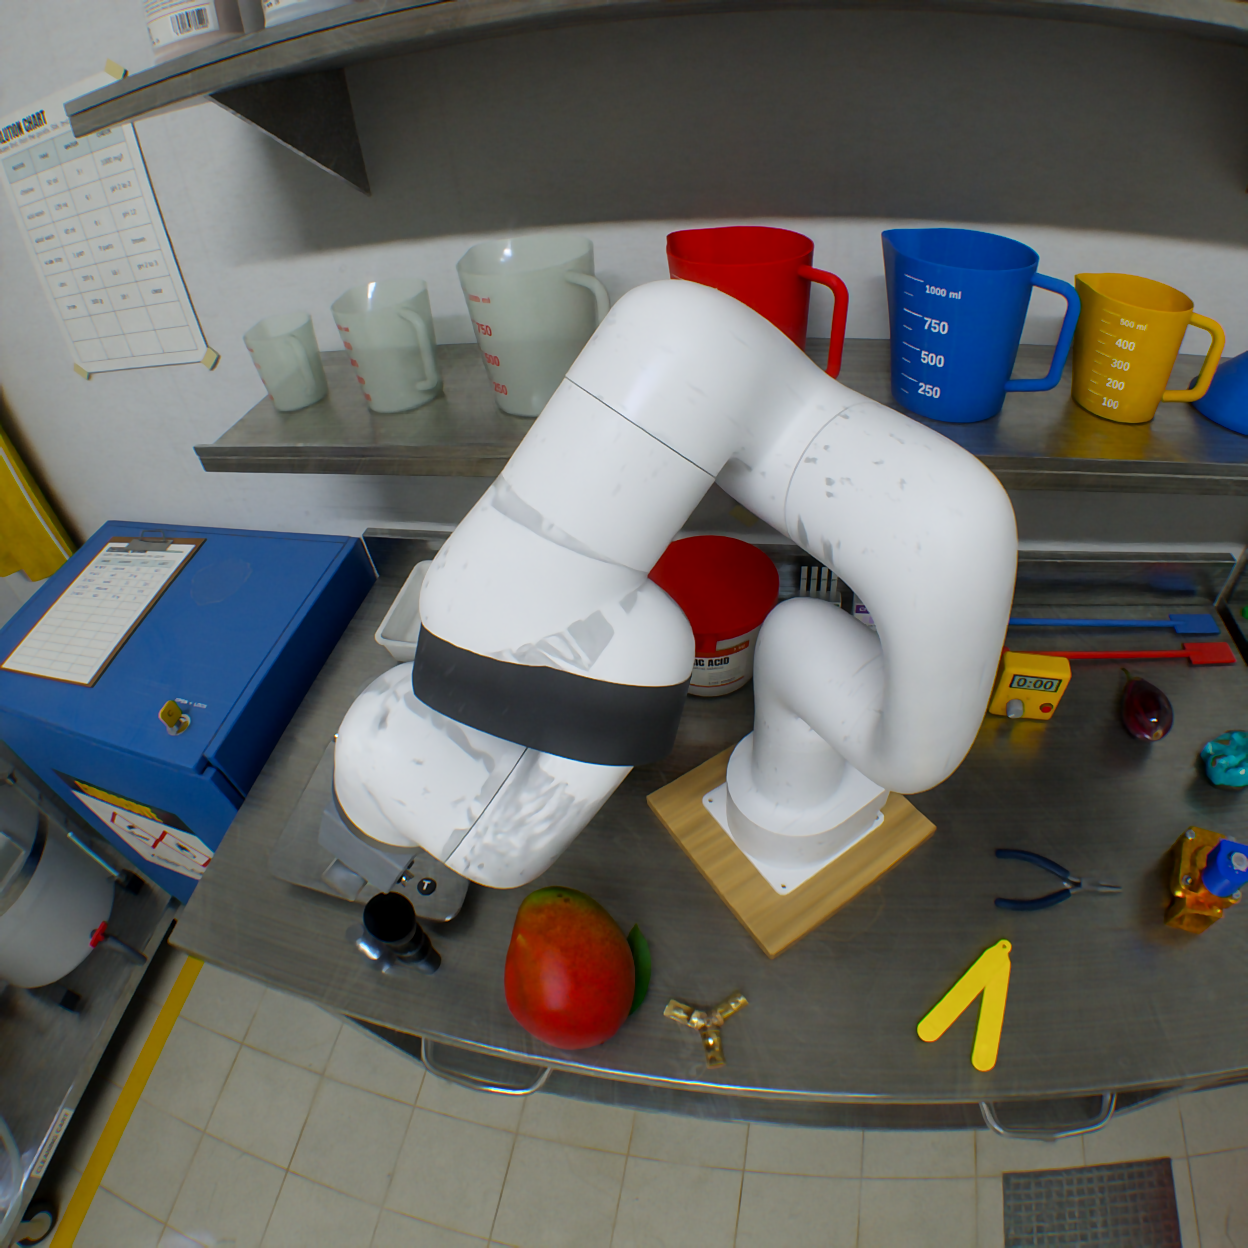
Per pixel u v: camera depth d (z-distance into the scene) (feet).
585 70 1.929
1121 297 1.761
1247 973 1.390
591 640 0.905
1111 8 0.978
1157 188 1.780
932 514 0.860
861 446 0.950
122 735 2.325
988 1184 2.661
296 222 2.372
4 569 4.047
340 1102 3.359
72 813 4.930
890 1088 1.405
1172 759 2.037
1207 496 2.362
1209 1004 1.359
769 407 0.976
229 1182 2.847
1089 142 1.759
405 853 1.114
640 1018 1.650
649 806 2.216
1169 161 1.722
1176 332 1.526
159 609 2.942
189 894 3.665
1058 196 1.879
